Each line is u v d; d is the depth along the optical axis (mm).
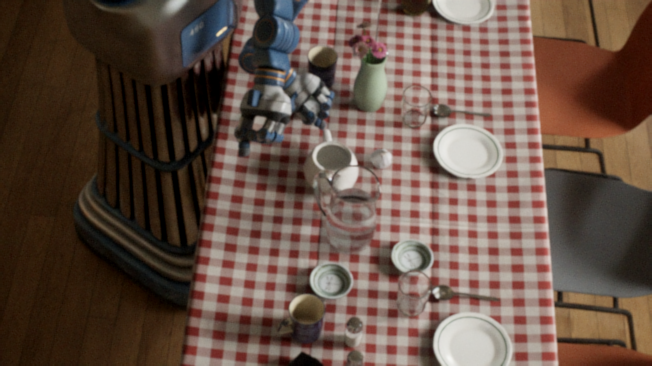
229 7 2555
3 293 3205
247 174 2593
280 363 2296
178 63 2506
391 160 2646
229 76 2770
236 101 2724
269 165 2618
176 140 2770
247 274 2425
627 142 3677
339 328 2354
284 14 2092
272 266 2444
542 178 2611
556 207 2938
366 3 2981
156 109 2671
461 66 2850
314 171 2527
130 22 2377
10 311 3169
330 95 2544
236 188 2563
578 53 3308
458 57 2870
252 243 2477
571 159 3618
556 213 2926
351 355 2218
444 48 2888
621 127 3130
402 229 2522
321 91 2514
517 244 2500
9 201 3412
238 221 2508
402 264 2452
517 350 2332
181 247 3049
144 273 3122
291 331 2307
